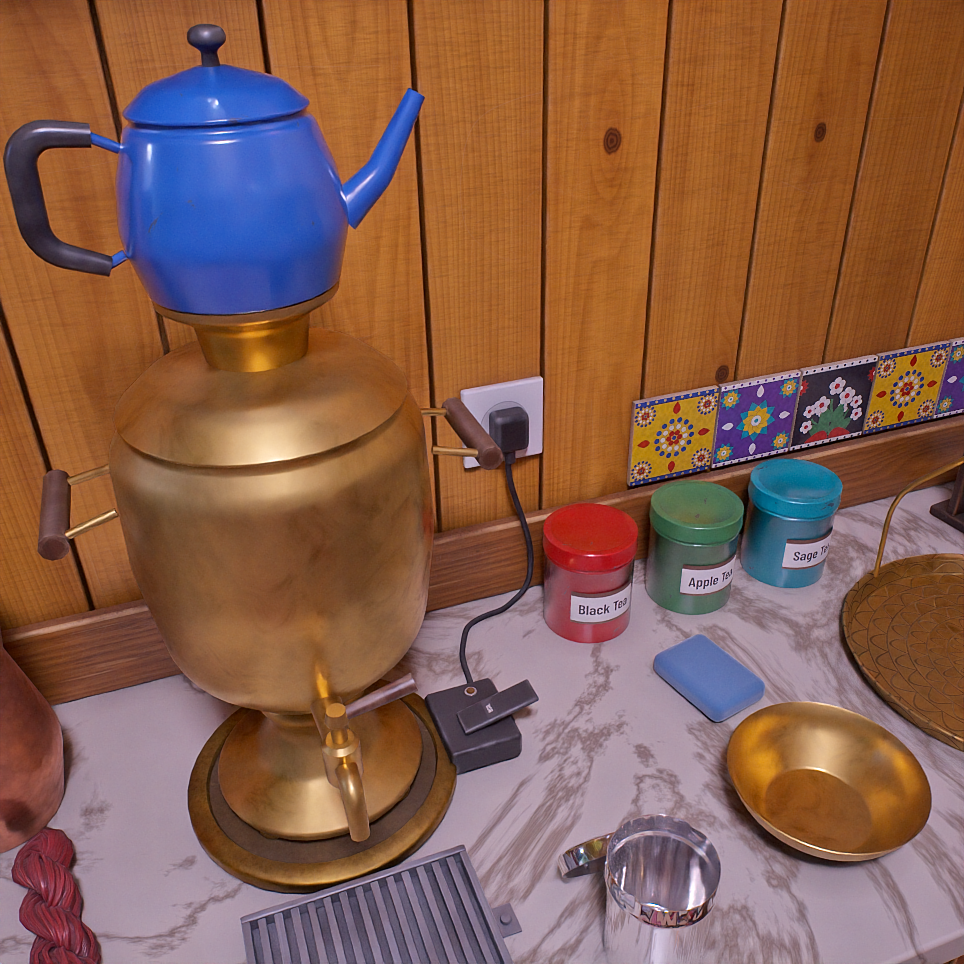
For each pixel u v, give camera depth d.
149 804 0.764
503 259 0.824
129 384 0.762
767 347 0.979
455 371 0.863
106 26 0.636
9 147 0.474
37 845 0.703
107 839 0.735
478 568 0.960
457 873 0.685
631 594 0.926
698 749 0.800
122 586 0.851
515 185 0.795
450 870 0.688
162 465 0.530
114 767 0.799
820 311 0.981
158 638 0.865
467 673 0.880
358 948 0.636
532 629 0.942
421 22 0.705
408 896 0.670
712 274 0.910
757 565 0.994
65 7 0.623
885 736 0.744
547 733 0.820
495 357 0.870
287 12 0.671
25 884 0.673
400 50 0.710
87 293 0.716
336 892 0.673
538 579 0.997
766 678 0.873
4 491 0.769
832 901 0.674
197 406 0.531
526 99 0.762
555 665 0.895
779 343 0.982
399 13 0.697
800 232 0.922
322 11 0.678
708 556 0.916
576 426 0.942
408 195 0.767
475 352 0.860
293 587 0.548
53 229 0.686
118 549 0.831
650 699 0.853
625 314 0.897
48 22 0.624
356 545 0.555
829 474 0.977
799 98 0.849
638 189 0.837
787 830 0.716
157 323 0.748
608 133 0.801
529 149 0.784
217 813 0.734
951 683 0.858
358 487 0.541
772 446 1.041
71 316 0.720
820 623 0.939
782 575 0.981
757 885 0.686
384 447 0.558
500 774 0.782
